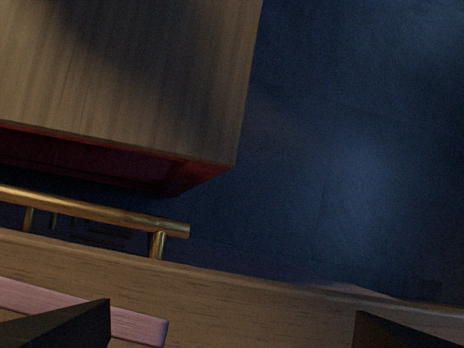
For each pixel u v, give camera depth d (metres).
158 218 0.309
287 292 0.220
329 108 1.213
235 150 0.330
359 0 1.262
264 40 1.186
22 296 0.192
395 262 1.226
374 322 0.083
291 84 1.194
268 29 1.191
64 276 0.197
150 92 0.319
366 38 1.257
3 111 0.296
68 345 0.074
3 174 1.017
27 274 0.194
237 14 0.338
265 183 1.158
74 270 0.199
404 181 1.250
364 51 1.252
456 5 1.345
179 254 0.552
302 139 1.189
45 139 0.904
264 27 1.189
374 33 1.264
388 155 1.244
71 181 1.052
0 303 0.190
